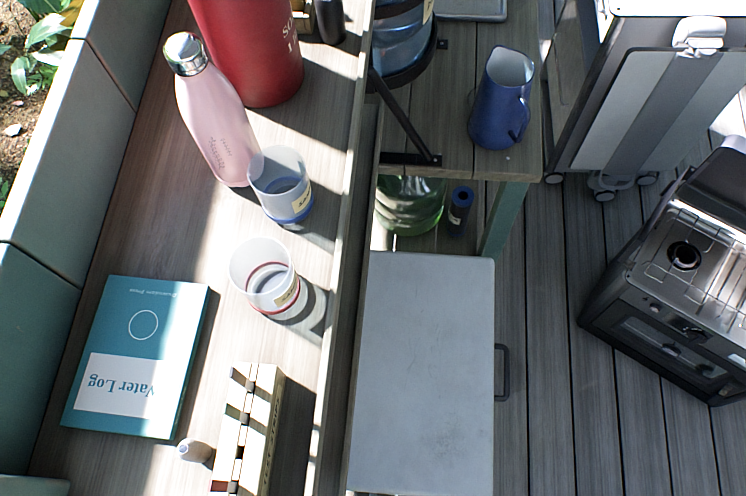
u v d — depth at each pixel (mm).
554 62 2097
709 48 1406
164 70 711
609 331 1904
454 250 1834
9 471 507
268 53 603
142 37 691
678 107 1615
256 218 624
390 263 1424
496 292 2086
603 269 2106
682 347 1841
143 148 666
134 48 674
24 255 508
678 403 1908
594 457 1852
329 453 818
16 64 2354
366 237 937
